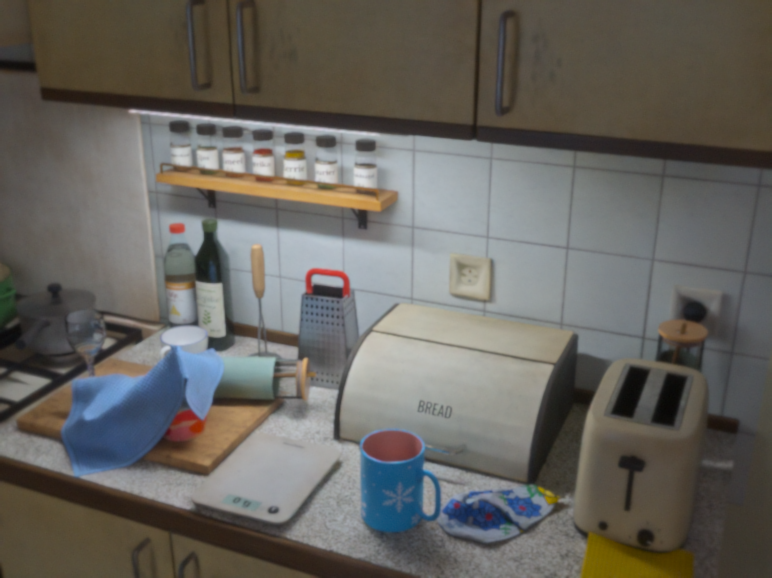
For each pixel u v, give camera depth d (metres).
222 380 1.640
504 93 1.245
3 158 2.032
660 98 1.164
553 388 1.487
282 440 1.550
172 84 1.460
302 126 1.457
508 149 1.604
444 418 1.501
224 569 1.423
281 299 1.921
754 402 1.583
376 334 1.637
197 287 1.865
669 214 1.530
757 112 1.124
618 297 1.617
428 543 1.321
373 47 1.299
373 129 1.342
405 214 1.732
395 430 1.384
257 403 1.666
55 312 1.872
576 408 1.690
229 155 1.773
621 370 1.419
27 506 1.571
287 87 1.377
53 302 1.902
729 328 1.555
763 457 1.611
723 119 1.142
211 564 1.431
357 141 1.657
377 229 1.768
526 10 1.194
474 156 1.635
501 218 1.655
